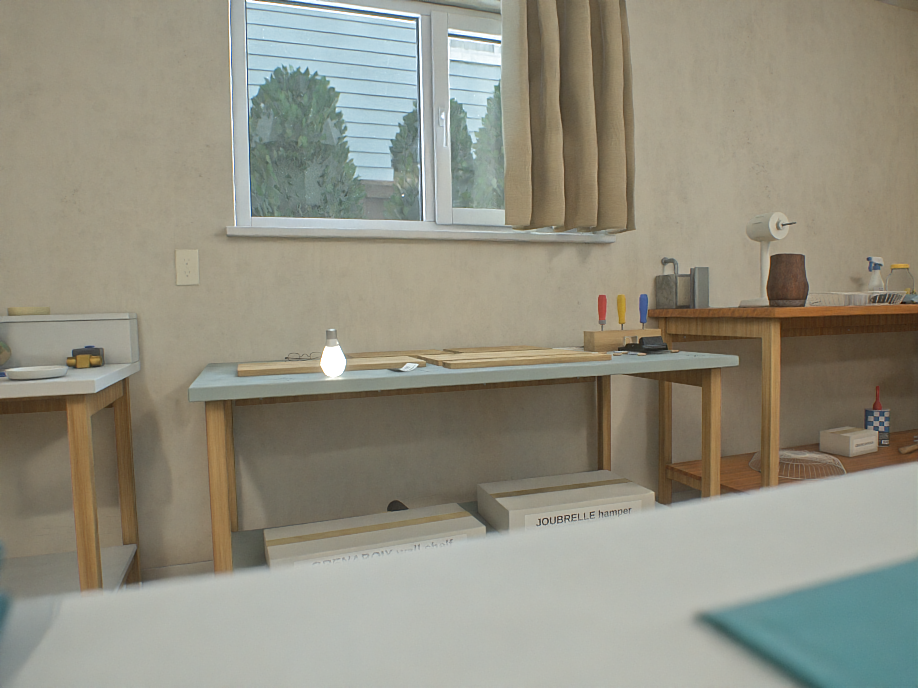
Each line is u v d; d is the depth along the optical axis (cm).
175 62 186.9
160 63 185.5
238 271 196.3
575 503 182.8
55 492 181.1
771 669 20.9
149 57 184.3
